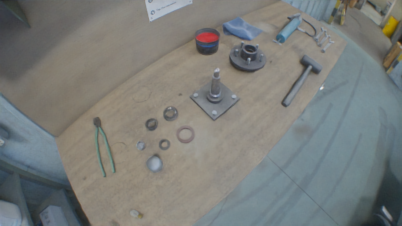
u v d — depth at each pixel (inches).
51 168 27.66
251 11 41.23
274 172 55.42
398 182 47.33
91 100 26.06
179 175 22.14
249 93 28.46
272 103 27.61
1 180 15.65
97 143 23.50
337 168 54.77
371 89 75.15
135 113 26.48
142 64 29.89
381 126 63.18
